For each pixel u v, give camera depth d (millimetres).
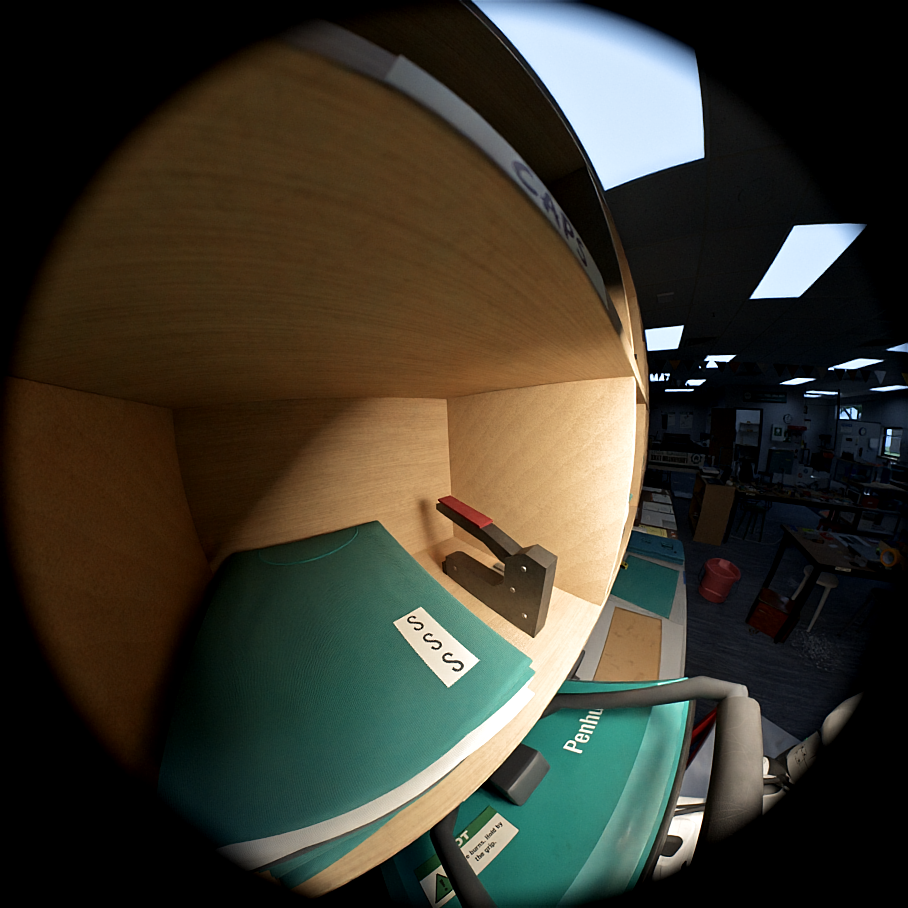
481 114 85
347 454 300
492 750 89
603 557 225
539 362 159
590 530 237
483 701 77
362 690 80
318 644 105
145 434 92
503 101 68
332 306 63
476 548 409
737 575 930
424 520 407
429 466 404
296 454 251
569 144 107
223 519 186
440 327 95
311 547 228
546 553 203
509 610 227
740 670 440
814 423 2624
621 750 81
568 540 261
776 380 2500
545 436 272
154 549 84
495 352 136
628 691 119
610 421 207
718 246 610
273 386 160
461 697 80
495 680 89
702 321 1593
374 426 325
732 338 1682
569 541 260
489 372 197
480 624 132
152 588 67
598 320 79
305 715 57
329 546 234
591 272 54
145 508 84
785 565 867
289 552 211
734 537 1643
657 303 1561
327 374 155
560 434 256
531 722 109
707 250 690
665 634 455
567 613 229
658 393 7733
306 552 216
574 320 83
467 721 67
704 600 1069
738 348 1875
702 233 587
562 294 63
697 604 1067
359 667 94
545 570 184
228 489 192
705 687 67
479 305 75
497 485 347
